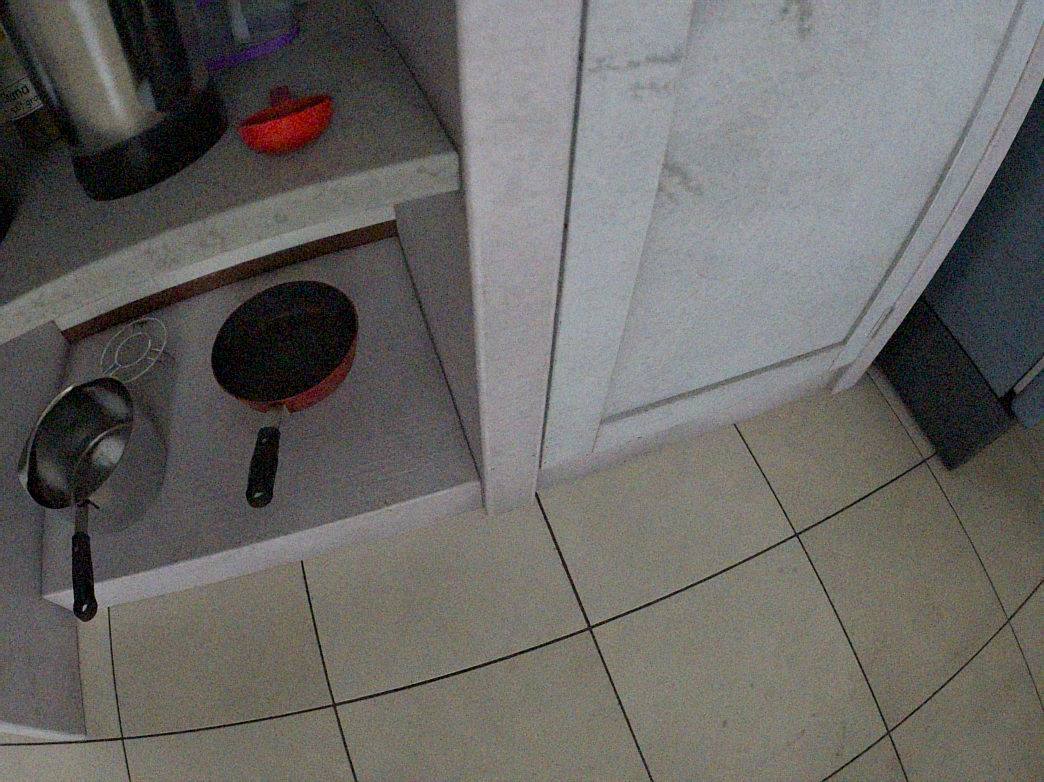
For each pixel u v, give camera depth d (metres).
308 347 0.689
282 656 0.549
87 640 0.533
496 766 0.489
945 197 0.415
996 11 0.232
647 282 0.400
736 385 0.588
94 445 0.603
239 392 0.647
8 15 0.141
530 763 0.491
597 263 0.354
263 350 0.687
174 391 0.655
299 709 0.516
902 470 0.673
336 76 0.330
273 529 0.553
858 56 0.264
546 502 0.661
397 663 0.552
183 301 0.750
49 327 0.650
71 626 0.527
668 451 0.698
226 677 0.529
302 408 0.628
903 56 0.267
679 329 0.468
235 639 0.556
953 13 0.235
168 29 0.165
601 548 0.627
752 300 0.469
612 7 0.207
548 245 0.322
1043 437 0.696
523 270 0.333
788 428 0.716
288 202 0.249
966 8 0.231
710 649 0.555
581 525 0.644
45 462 0.520
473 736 0.508
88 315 0.693
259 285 0.762
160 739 0.476
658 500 0.660
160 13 0.157
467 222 0.294
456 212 0.314
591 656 0.556
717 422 0.691
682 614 0.580
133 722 0.483
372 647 0.561
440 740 0.505
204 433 0.619
